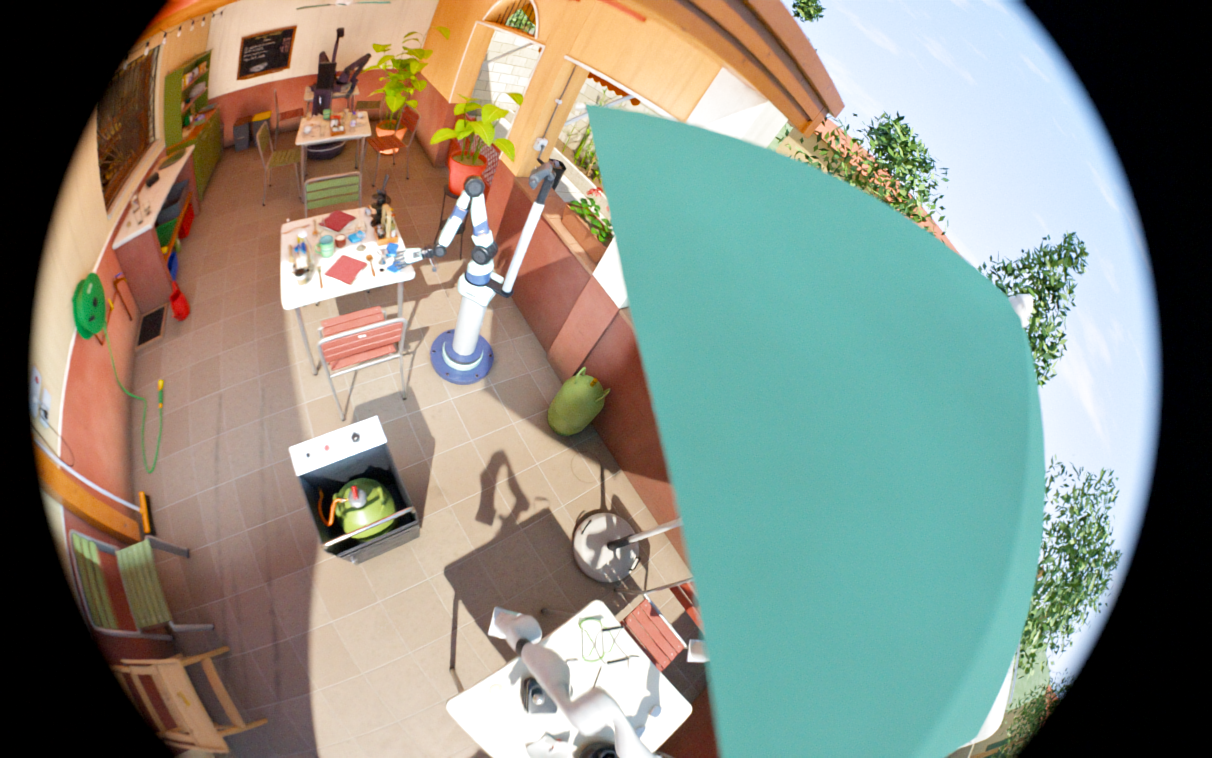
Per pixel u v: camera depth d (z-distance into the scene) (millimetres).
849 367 301
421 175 3570
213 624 704
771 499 225
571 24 1625
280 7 1230
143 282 1007
